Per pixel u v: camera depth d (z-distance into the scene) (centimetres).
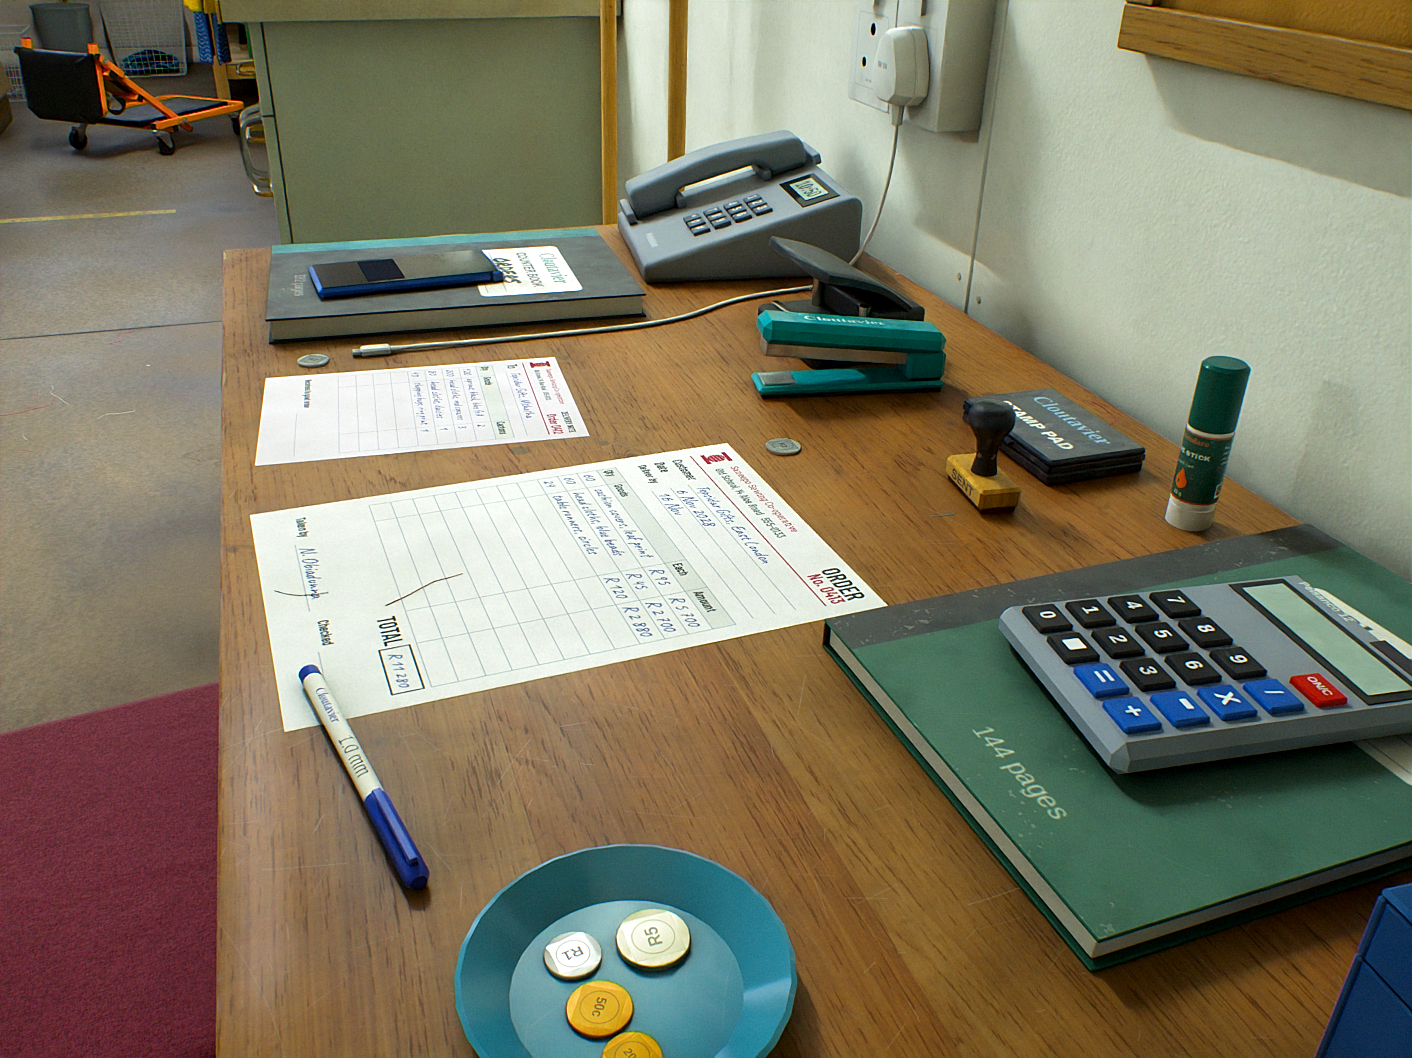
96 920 80.7
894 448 78.7
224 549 65.7
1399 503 66.2
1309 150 68.6
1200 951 42.4
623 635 59.0
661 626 59.8
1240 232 74.4
